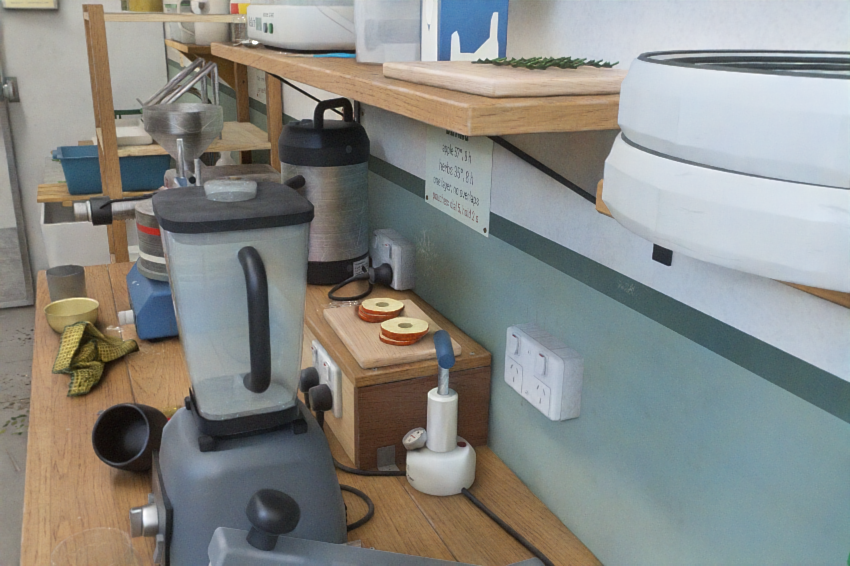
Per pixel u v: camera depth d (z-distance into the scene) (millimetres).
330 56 1039
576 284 895
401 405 1065
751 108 314
